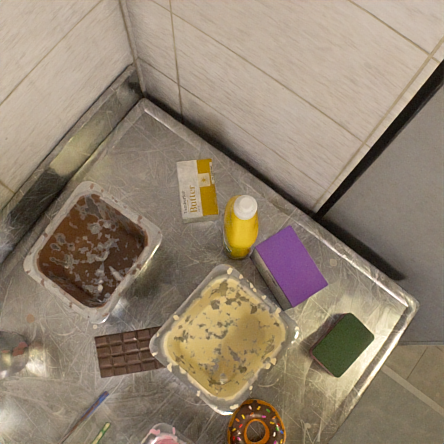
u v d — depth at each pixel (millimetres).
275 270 749
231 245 730
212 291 758
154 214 857
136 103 901
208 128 895
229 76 668
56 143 773
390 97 472
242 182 873
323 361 777
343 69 486
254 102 686
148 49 766
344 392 796
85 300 757
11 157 682
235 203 646
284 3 457
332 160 676
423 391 1656
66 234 783
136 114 895
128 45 764
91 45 674
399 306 831
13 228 789
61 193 857
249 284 734
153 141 887
